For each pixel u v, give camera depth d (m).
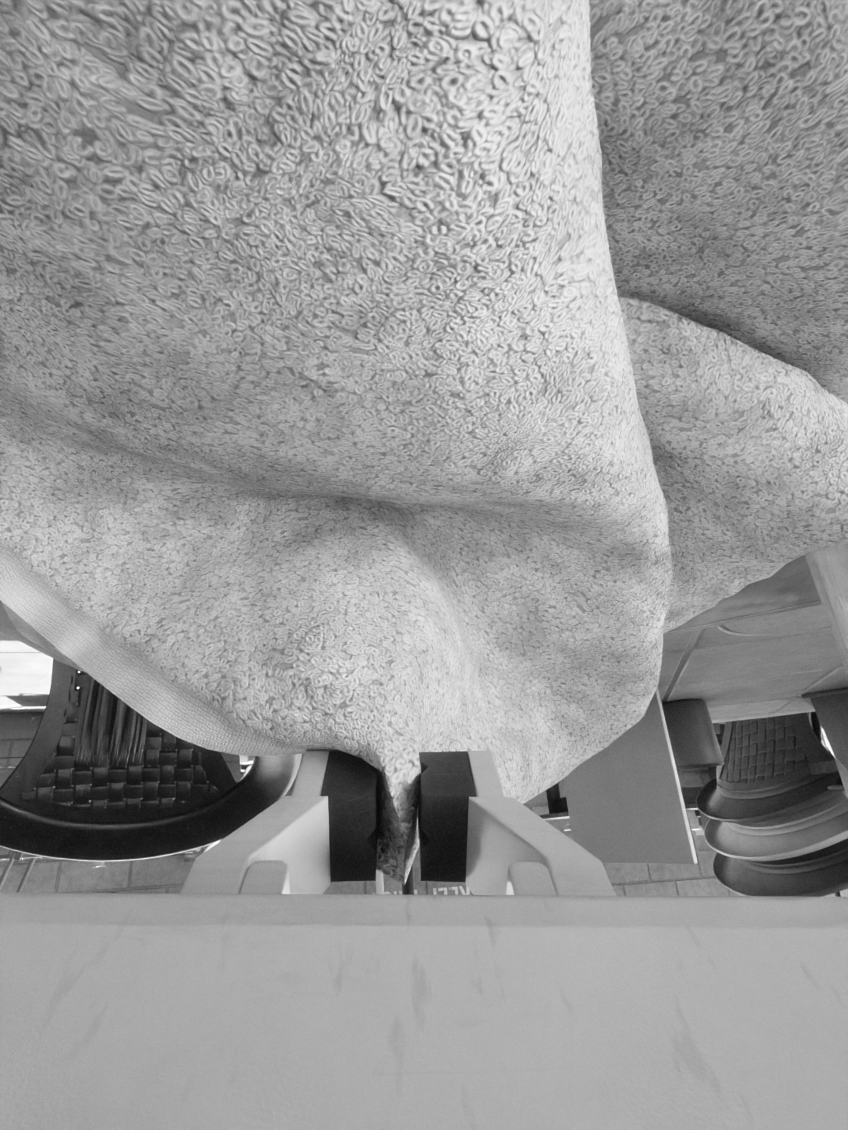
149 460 0.126
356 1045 0.055
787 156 0.075
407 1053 0.055
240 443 0.099
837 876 1.183
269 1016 0.058
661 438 0.128
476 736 0.149
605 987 0.061
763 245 0.089
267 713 0.114
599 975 0.062
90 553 0.143
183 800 1.041
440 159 0.056
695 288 0.104
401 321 0.073
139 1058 0.054
